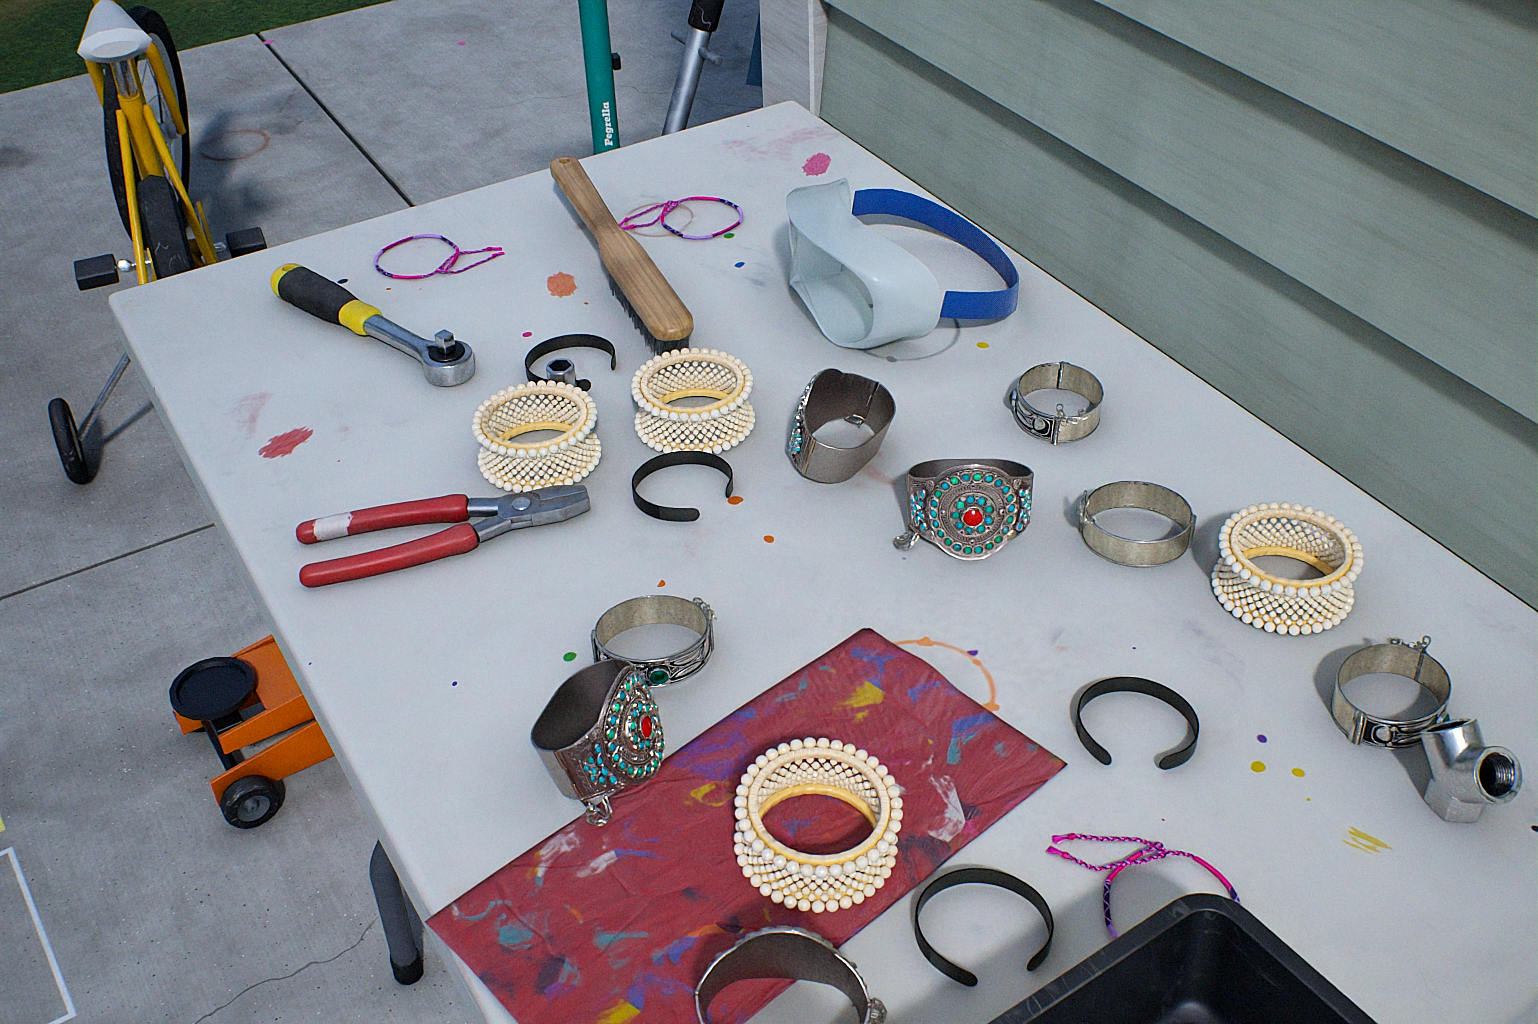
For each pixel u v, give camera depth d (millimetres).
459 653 900
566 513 979
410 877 787
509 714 862
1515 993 710
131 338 1169
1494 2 869
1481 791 756
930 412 1065
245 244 2538
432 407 1086
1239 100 1060
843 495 999
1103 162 1187
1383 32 935
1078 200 1241
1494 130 889
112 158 2519
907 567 945
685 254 1234
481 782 825
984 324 1146
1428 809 793
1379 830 784
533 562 959
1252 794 804
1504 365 936
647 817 801
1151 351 1113
